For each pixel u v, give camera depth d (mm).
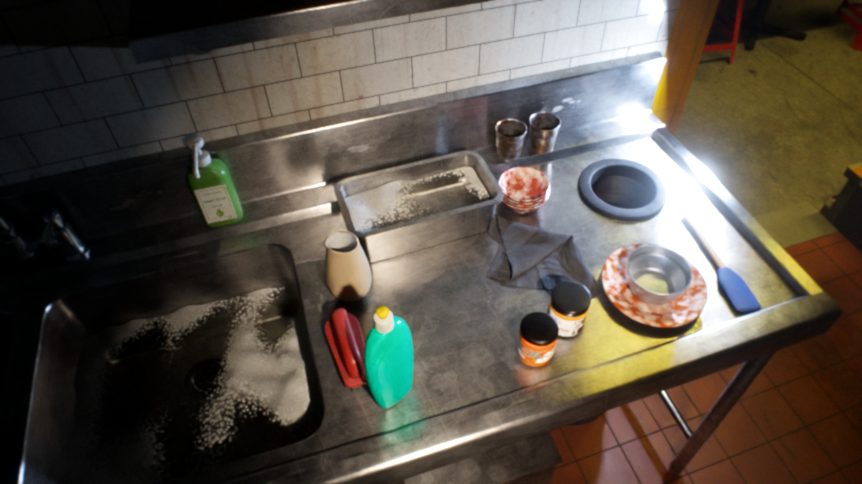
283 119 1208
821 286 2192
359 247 1043
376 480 907
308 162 1269
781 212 2462
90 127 1084
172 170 1174
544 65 1323
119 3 949
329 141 1248
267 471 883
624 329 1069
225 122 1170
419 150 1344
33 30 934
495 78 1306
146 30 766
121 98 1064
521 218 1268
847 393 1887
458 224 1188
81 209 1167
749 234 1210
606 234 1231
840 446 1766
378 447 906
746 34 3511
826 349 2004
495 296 1126
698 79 3174
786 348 2011
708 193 1305
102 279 1172
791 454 1755
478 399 980
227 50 1067
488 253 1201
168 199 1219
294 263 1192
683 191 1317
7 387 1006
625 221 1256
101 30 970
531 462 1445
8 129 1034
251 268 1260
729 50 3382
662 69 1447
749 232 1209
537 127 1397
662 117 1573
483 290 1137
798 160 2698
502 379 1005
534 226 1251
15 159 1078
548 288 1134
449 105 1282
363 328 1082
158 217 1242
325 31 1102
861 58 3318
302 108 1204
